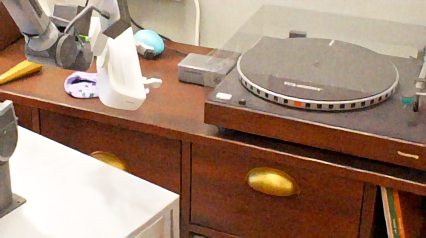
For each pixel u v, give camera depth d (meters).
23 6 1.198
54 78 1.670
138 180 1.296
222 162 1.446
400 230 1.375
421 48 1.639
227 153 1.434
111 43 1.448
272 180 1.389
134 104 1.390
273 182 1.388
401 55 1.663
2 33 1.801
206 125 1.467
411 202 1.448
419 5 1.607
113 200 1.244
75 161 1.355
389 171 1.313
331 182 1.359
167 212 1.240
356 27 1.684
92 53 1.395
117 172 1.320
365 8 1.659
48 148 1.398
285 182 1.386
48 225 1.186
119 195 1.257
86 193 1.263
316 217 1.400
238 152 1.412
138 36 1.750
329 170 1.343
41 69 1.714
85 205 1.232
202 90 1.606
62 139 1.603
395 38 1.655
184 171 1.492
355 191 1.345
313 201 1.390
